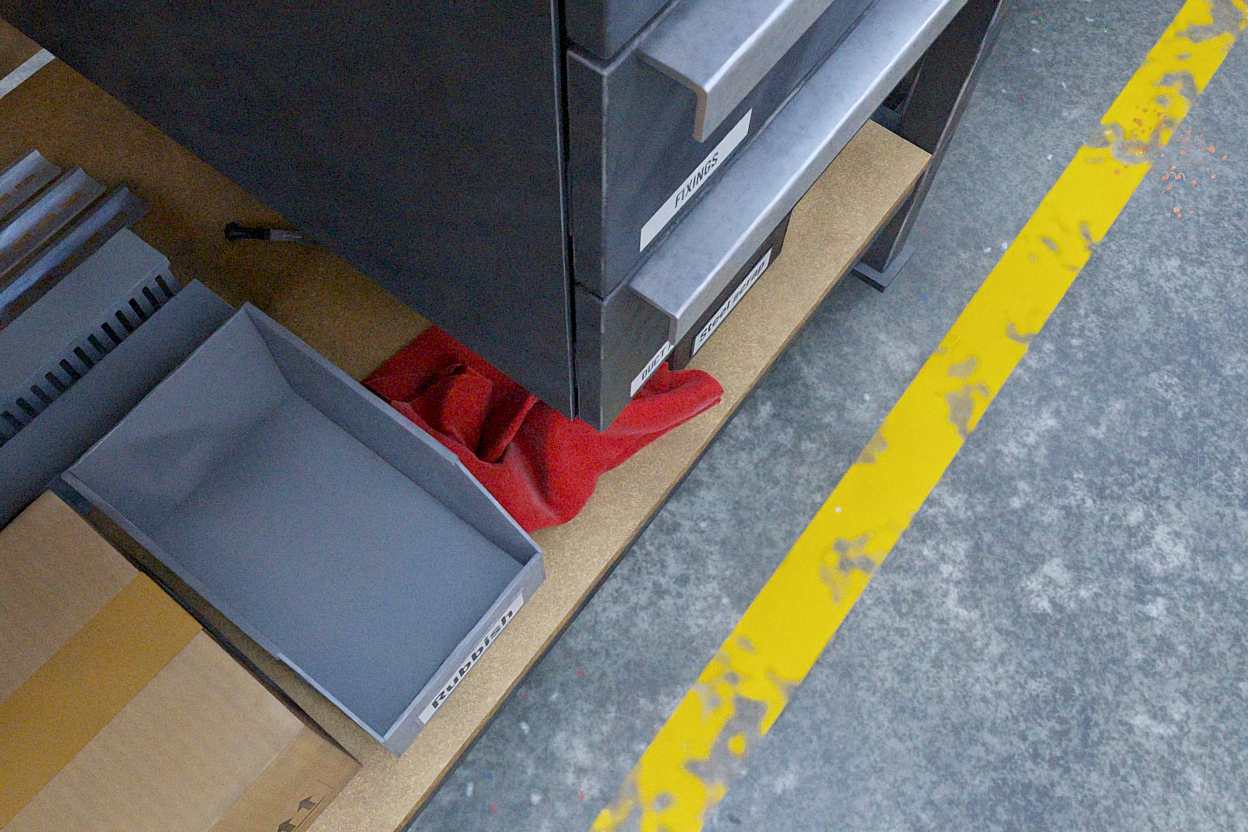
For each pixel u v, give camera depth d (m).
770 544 0.975
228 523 0.756
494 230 0.437
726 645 0.934
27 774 0.534
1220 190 1.159
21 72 1.182
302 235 0.856
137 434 0.674
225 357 0.705
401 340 0.827
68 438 0.718
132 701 0.551
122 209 0.869
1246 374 1.063
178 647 0.563
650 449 0.794
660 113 0.364
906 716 0.913
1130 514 0.997
